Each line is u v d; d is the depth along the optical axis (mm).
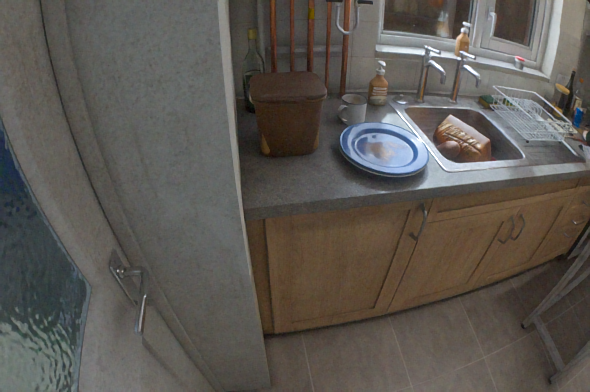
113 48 333
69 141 379
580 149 1043
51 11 260
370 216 931
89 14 292
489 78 1279
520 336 1328
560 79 1279
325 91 805
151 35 336
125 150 436
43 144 308
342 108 1005
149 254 590
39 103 292
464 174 871
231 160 483
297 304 1195
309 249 984
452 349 1348
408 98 1233
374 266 1109
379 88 1121
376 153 908
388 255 1080
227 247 609
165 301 684
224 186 513
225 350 927
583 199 1170
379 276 1161
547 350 1220
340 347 1412
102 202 475
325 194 806
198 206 531
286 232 906
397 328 1468
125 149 435
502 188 884
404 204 910
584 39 1086
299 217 875
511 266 1406
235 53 1092
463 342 1367
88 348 369
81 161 418
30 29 242
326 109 1138
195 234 573
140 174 469
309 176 858
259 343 919
